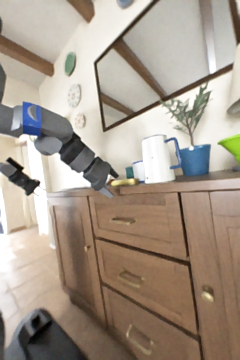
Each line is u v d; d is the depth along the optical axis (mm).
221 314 323
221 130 647
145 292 476
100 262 622
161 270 427
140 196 447
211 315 337
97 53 1140
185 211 360
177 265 386
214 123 663
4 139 2971
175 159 800
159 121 843
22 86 1816
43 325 622
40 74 1756
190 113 524
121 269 532
